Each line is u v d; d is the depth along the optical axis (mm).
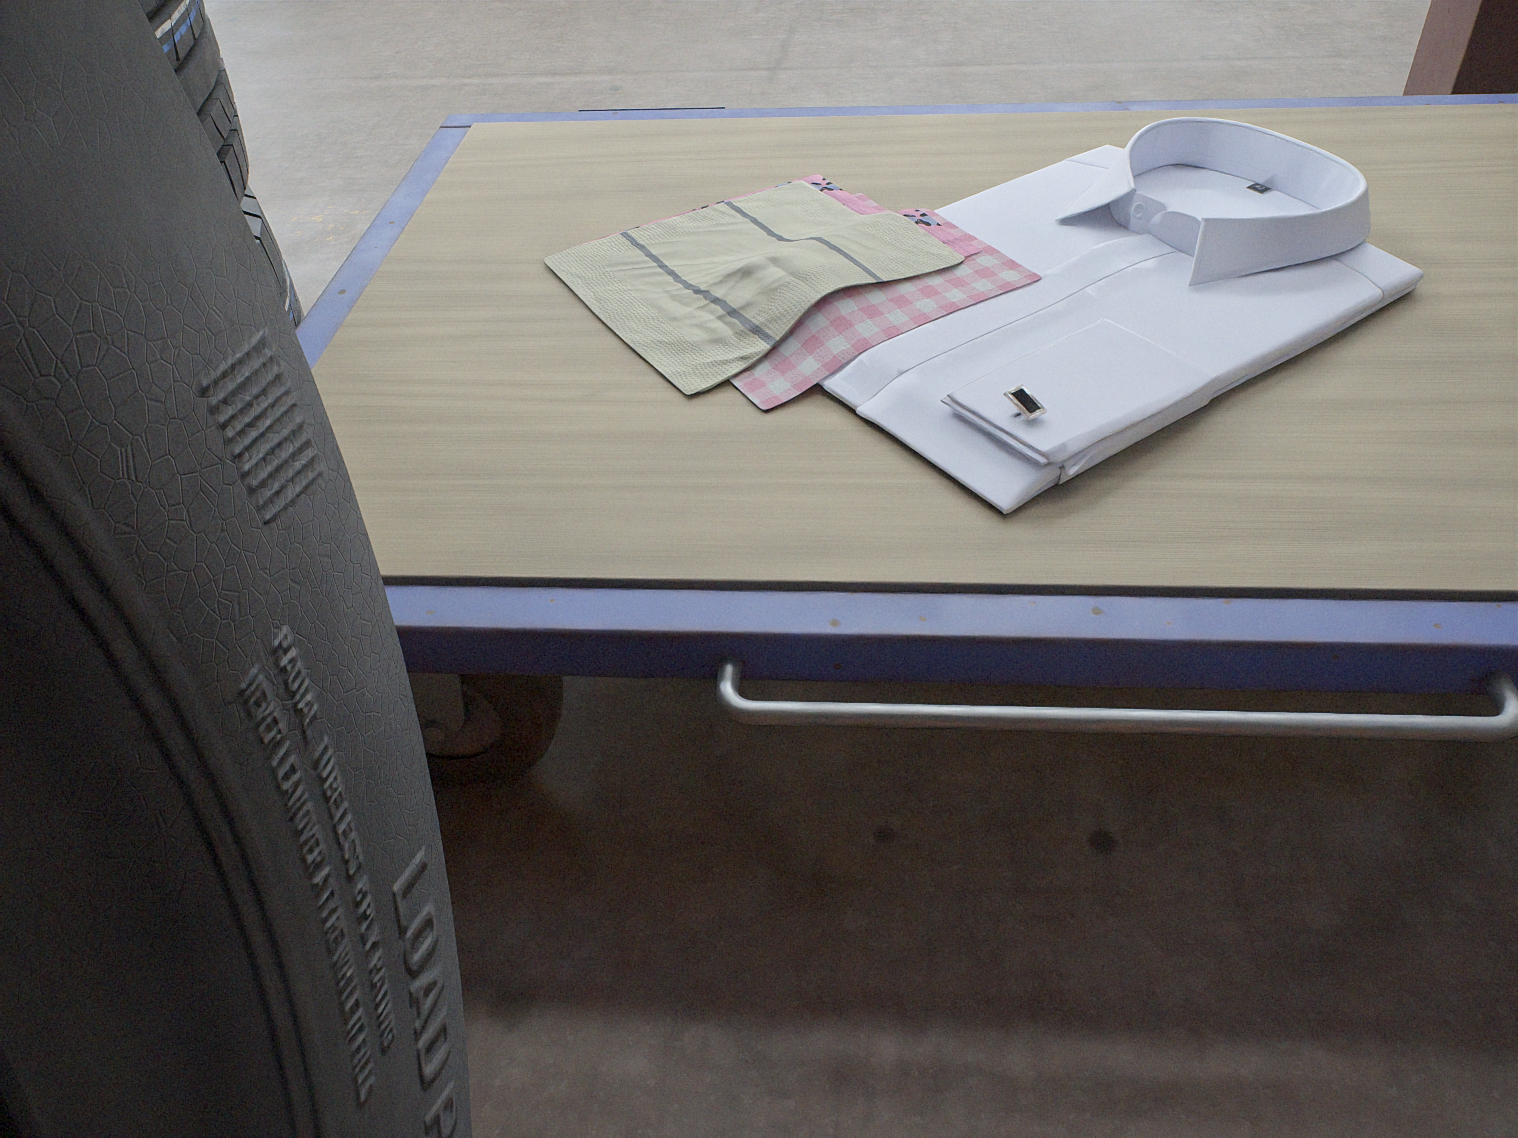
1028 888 618
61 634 158
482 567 543
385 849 236
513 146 910
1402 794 651
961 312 659
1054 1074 545
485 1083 554
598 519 565
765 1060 556
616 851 647
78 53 148
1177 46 1536
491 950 605
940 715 488
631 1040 566
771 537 550
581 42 1655
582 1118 539
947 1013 569
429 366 676
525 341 692
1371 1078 537
